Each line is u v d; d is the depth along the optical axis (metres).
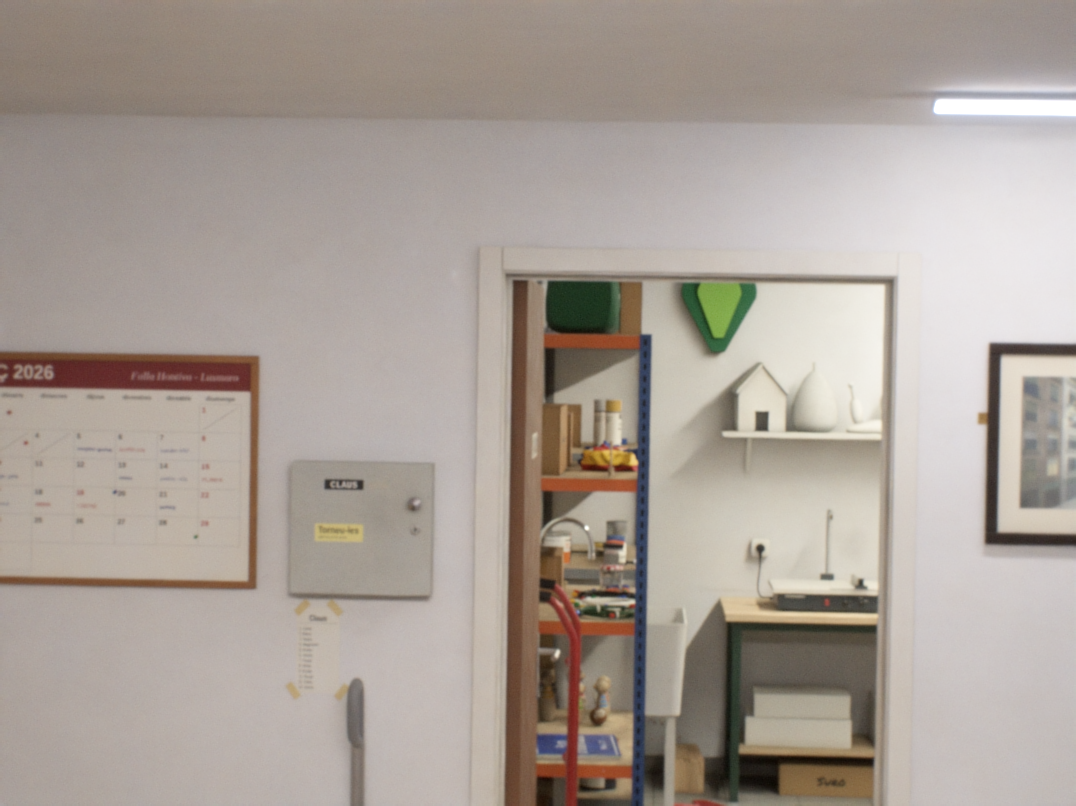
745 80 4.407
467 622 5.282
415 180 5.260
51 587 5.326
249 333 5.288
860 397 9.948
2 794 5.345
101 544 5.306
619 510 10.012
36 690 5.334
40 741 5.337
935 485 5.222
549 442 7.233
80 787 5.335
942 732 5.236
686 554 10.003
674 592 10.010
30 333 5.312
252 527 5.284
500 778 5.374
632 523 10.011
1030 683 5.223
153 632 5.317
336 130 5.266
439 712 5.290
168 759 5.324
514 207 5.251
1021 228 5.197
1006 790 5.232
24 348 5.314
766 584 9.990
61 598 5.326
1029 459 5.199
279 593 5.301
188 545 5.297
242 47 4.045
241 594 5.305
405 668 5.291
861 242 5.215
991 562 5.220
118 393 5.295
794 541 9.979
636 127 5.232
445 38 3.882
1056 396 5.192
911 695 5.225
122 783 5.330
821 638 9.984
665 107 4.916
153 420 5.293
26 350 5.314
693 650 10.013
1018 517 5.203
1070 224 5.191
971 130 5.196
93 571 5.309
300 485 5.216
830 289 9.942
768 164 5.220
